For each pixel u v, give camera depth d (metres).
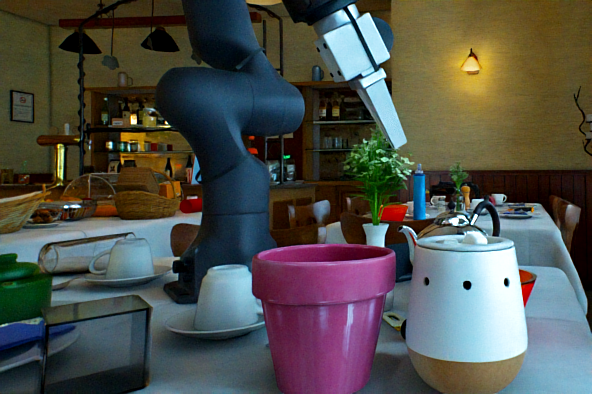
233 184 0.873
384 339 0.654
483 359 0.461
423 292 0.487
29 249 1.863
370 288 0.480
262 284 0.478
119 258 1.000
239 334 0.671
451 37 4.678
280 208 3.453
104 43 6.157
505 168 4.552
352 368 0.490
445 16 4.694
